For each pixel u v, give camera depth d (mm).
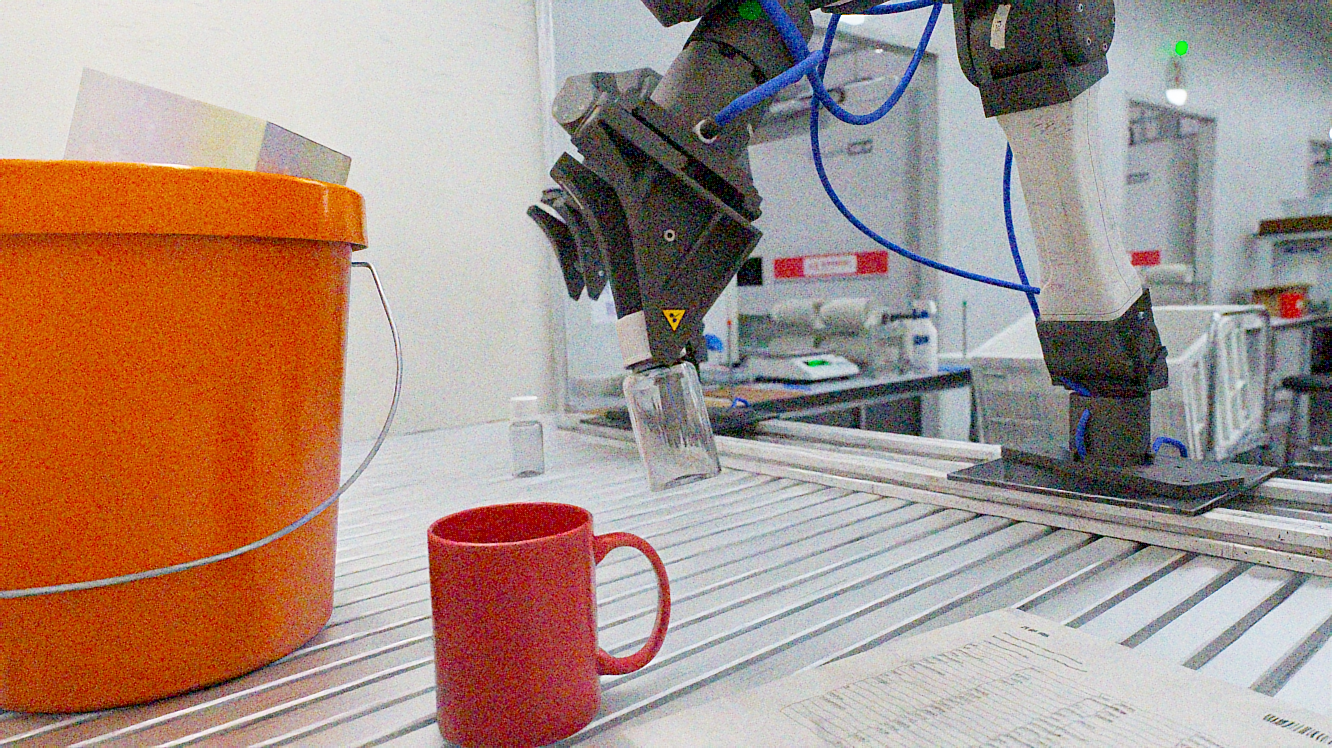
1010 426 2898
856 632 526
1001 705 430
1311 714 417
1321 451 5365
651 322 431
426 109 1384
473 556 395
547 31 1496
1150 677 457
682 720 425
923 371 3021
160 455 448
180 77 1156
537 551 397
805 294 5249
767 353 2927
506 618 396
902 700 438
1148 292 732
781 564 666
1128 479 715
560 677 408
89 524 441
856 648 508
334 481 551
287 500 502
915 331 3033
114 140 476
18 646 452
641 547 446
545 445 1223
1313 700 431
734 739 406
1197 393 2513
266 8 1227
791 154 5239
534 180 1518
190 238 439
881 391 2809
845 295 5017
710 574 642
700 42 456
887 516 785
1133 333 716
